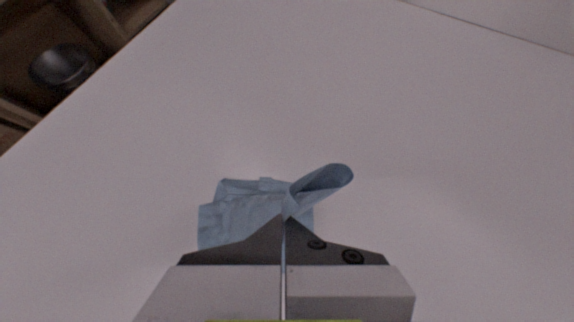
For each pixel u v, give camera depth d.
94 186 0.321
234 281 0.061
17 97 1.002
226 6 0.481
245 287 0.059
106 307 0.263
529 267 0.282
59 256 0.285
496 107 0.379
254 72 0.408
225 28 0.454
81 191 0.318
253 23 0.460
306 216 0.291
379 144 0.350
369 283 0.061
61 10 1.004
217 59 0.420
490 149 0.348
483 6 0.431
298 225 0.107
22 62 0.967
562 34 0.411
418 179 0.328
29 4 0.909
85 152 0.343
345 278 0.062
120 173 0.329
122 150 0.344
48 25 0.989
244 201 0.244
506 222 0.304
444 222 0.304
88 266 0.280
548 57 0.426
